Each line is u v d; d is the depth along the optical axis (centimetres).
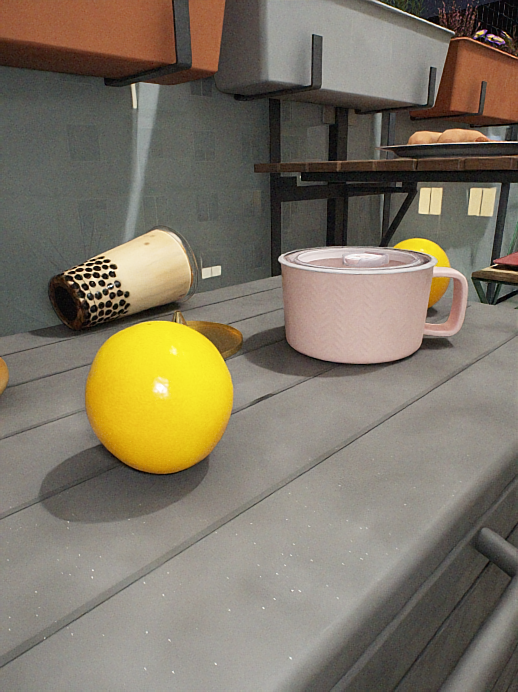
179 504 23.9
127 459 23.9
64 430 31.1
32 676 15.8
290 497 24.3
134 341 23.4
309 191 107.0
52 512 23.5
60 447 29.2
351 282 37.6
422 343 45.5
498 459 27.3
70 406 34.4
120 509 23.7
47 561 20.5
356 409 33.2
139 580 19.5
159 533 22.0
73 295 48.4
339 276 37.7
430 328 44.6
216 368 24.4
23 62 58.3
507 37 127.6
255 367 40.6
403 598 20.5
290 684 15.6
